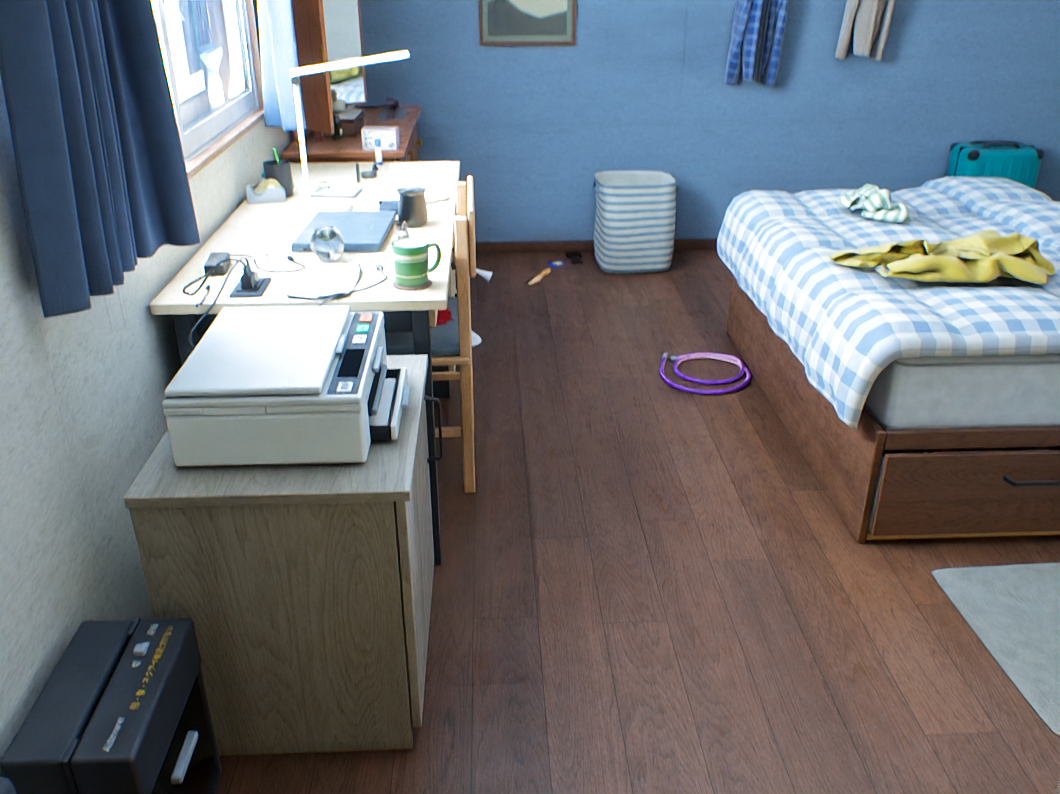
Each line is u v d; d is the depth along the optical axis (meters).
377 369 1.689
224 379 1.569
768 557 2.367
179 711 1.505
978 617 2.149
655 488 2.666
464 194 2.638
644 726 1.859
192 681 1.573
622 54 4.292
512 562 2.350
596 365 3.437
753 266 3.051
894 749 1.804
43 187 1.404
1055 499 2.362
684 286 4.219
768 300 2.851
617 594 2.234
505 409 3.116
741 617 2.157
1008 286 2.520
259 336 1.739
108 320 1.802
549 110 4.389
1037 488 2.344
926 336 2.196
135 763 1.320
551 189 4.555
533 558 2.365
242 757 1.790
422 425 1.968
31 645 1.478
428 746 1.814
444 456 2.833
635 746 1.813
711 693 1.940
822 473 2.664
